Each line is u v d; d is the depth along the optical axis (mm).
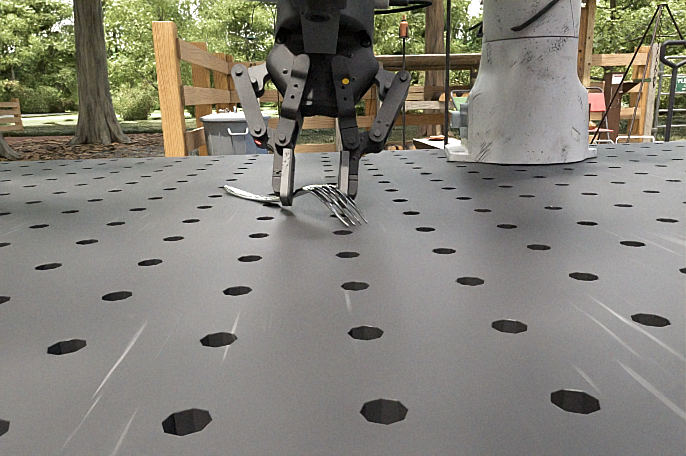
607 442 130
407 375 164
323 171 626
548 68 621
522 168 609
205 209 423
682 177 518
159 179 595
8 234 357
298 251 300
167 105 3937
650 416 140
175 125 3973
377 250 298
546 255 281
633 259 271
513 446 130
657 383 156
